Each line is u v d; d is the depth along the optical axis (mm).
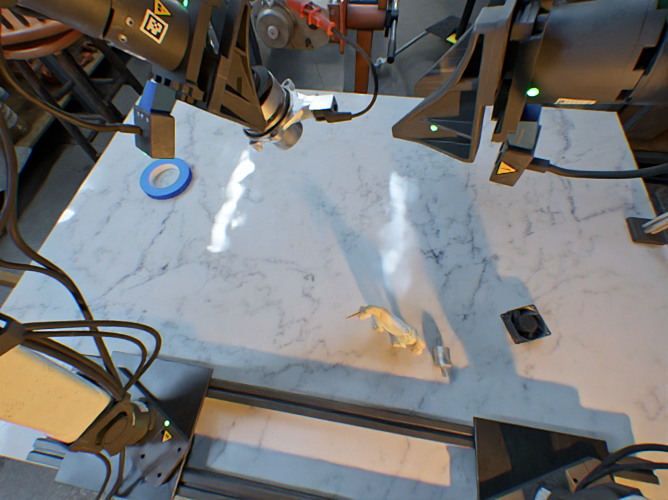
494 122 794
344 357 544
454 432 464
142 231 685
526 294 582
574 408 493
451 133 240
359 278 611
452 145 246
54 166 1763
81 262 655
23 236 1549
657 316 553
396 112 826
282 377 533
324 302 592
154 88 266
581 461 427
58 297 620
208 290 613
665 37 153
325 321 575
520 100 196
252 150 784
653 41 155
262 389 498
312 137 797
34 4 193
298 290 605
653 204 1329
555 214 660
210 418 508
